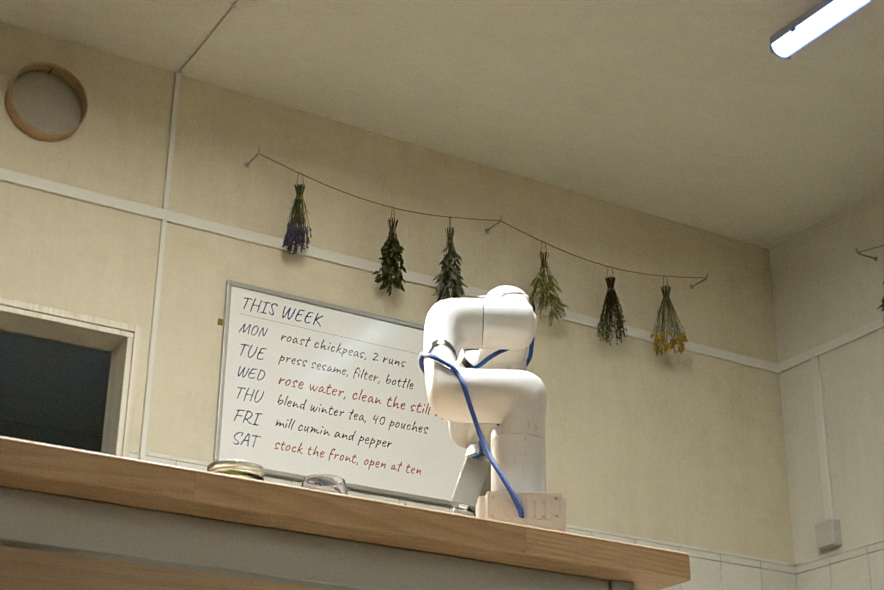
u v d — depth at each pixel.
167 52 5.274
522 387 2.240
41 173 4.990
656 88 5.466
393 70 5.369
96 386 8.321
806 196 6.220
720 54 5.260
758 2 4.976
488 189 5.962
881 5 4.986
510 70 5.363
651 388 6.042
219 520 1.844
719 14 5.040
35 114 5.038
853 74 5.371
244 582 2.145
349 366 5.338
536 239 6.001
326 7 5.019
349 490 5.176
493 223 5.915
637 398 5.986
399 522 1.908
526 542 1.996
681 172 6.040
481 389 2.233
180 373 5.000
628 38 5.174
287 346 5.236
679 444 6.017
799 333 6.388
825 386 6.184
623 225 6.272
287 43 5.217
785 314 6.490
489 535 1.970
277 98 5.548
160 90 5.338
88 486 1.721
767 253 6.664
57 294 4.872
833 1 4.907
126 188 5.133
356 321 5.419
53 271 4.892
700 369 6.216
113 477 1.734
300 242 5.348
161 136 5.275
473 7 5.013
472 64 5.330
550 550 2.012
